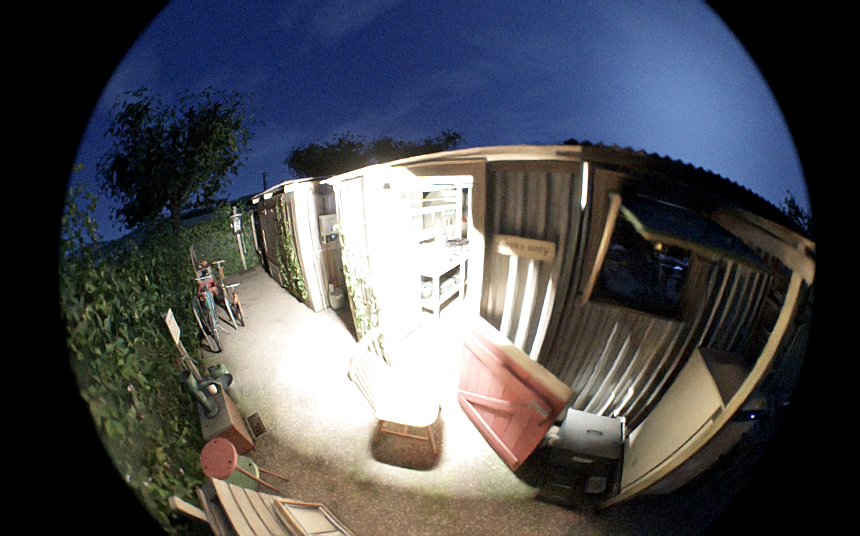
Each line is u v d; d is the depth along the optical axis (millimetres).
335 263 3442
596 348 1142
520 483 975
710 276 566
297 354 2287
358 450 1271
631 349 989
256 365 1948
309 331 2773
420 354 2476
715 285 532
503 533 606
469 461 1221
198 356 1650
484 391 1295
